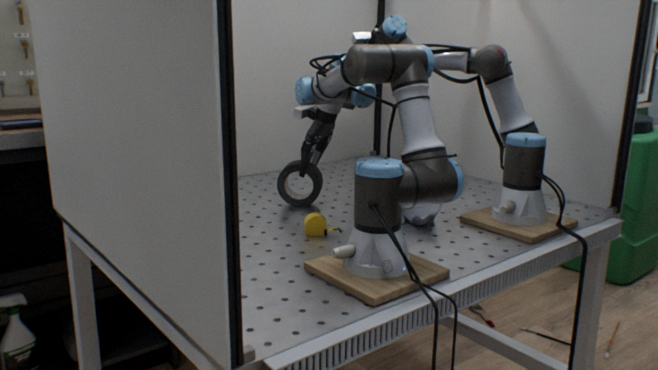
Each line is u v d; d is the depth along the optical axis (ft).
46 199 6.830
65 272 7.310
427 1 6.101
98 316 7.025
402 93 3.538
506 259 3.771
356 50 3.393
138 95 2.807
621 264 8.724
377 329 2.911
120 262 3.479
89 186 3.774
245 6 5.522
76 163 3.948
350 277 3.317
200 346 2.707
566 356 6.856
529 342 7.157
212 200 2.325
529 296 8.432
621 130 4.637
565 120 5.070
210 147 2.266
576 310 4.153
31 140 4.975
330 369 2.737
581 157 5.005
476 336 6.029
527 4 5.192
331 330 2.827
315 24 6.100
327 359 2.727
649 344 7.156
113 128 3.193
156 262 2.969
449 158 3.587
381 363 6.654
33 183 6.706
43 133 5.022
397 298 3.176
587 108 4.897
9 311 5.644
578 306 4.167
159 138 2.677
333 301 3.131
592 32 4.768
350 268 3.368
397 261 3.314
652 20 13.212
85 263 4.841
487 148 5.774
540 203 4.292
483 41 5.621
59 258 7.066
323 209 4.801
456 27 5.852
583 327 5.039
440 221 4.520
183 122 2.434
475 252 3.873
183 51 2.327
